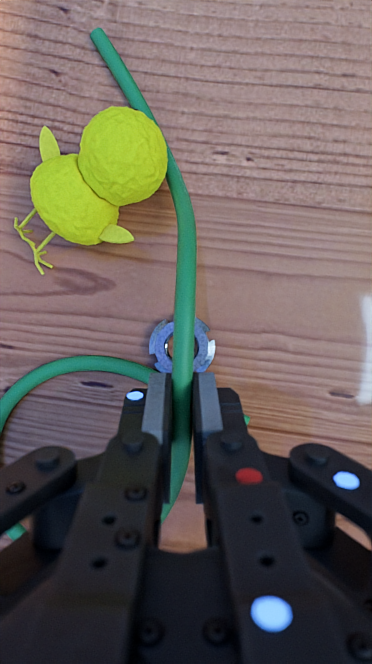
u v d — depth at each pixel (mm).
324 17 203
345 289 199
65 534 105
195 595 74
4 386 209
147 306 205
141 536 78
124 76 202
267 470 110
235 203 204
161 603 73
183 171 205
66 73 210
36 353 208
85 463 113
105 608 63
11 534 197
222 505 84
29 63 212
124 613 62
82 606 63
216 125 205
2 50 213
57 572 71
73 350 207
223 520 81
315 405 199
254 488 89
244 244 203
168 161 192
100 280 207
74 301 208
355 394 198
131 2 209
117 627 60
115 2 209
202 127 205
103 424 205
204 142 205
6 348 209
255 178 203
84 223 178
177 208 173
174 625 69
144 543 80
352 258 199
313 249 201
